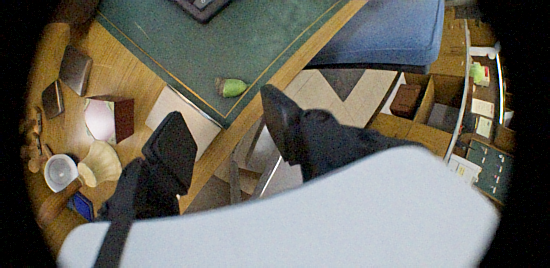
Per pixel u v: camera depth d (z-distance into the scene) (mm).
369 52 172
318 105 1062
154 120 144
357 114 1206
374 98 1211
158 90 144
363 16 236
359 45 191
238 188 635
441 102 806
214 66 155
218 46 148
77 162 116
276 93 62
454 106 653
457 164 372
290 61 177
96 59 93
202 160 190
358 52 193
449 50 552
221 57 154
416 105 907
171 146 55
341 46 232
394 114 1229
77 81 81
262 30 154
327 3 155
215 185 930
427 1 81
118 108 106
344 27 274
